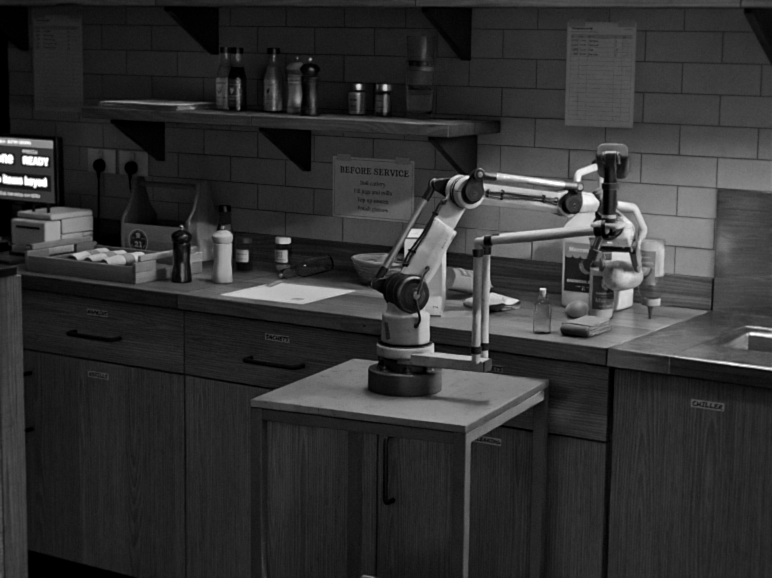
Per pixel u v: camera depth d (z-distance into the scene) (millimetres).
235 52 4510
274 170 4696
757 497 3399
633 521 3565
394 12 4407
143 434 4330
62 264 4440
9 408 2778
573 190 3550
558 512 3665
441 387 3488
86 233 4870
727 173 3946
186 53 4820
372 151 4502
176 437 4267
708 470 3452
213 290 4224
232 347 4125
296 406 3341
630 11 4032
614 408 3556
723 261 3973
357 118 4281
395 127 4139
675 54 3981
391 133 4148
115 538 4434
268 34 4647
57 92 5123
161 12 4852
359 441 3820
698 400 3444
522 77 4219
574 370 3598
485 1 3953
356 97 4404
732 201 3941
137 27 4911
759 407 3372
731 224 3950
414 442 3856
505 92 4252
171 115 4539
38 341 4502
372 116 4388
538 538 3651
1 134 5067
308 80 4342
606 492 3605
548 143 4202
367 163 4515
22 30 5136
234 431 4156
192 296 4142
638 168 4073
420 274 3442
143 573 4393
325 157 4592
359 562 3872
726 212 3953
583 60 4117
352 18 4484
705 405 3437
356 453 3818
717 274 3985
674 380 3469
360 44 4480
